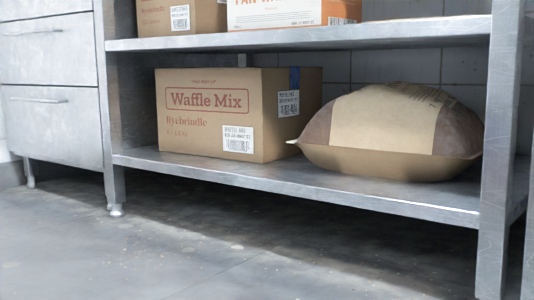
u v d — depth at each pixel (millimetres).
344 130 1128
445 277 1047
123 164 1418
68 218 1489
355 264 1120
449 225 1382
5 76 1771
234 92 1290
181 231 1359
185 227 1392
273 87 1281
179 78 1397
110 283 1037
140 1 1428
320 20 1107
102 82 1419
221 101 1319
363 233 1325
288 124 1350
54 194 1774
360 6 1250
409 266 1106
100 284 1033
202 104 1359
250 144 1282
